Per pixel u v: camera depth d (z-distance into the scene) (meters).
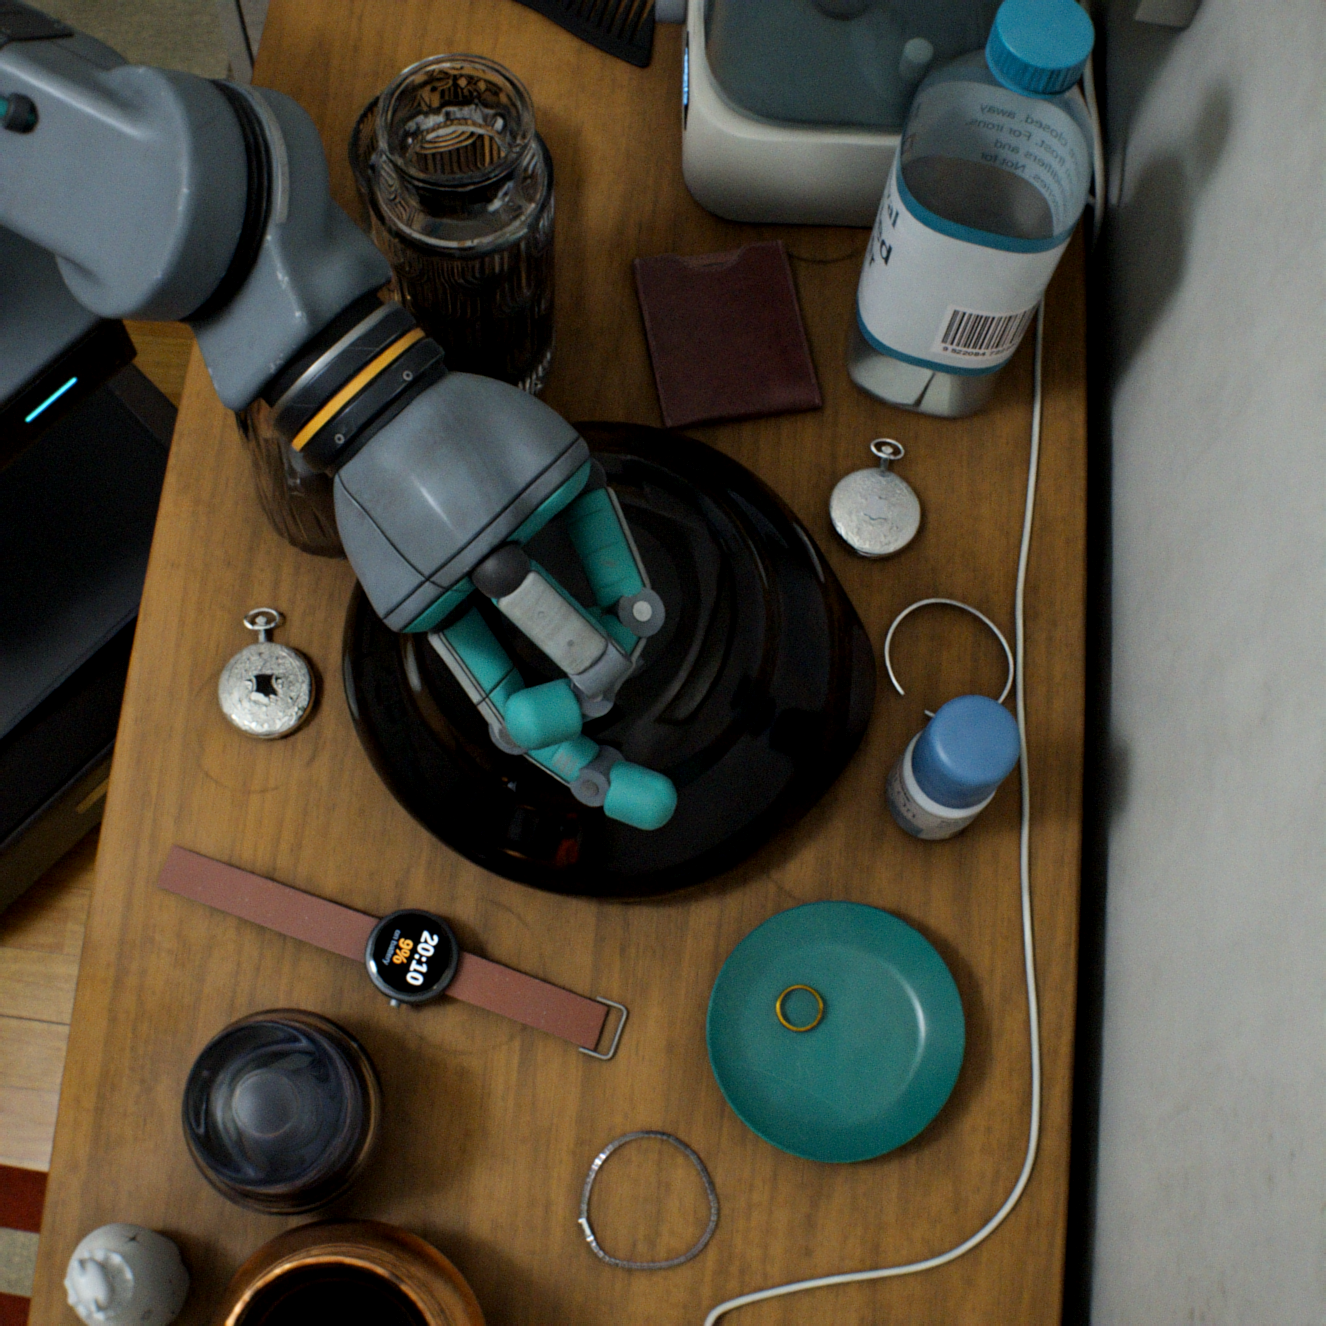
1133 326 0.915
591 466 0.627
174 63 1.942
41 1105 1.590
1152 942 0.781
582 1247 0.771
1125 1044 0.803
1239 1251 0.626
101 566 1.488
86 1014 0.789
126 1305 0.681
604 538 0.624
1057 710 0.862
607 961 0.812
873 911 0.806
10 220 0.573
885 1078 0.798
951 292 0.786
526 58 0.962
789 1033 0.802
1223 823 0.705
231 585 0.857
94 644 1.467
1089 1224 0.821
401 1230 0.722
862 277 0.847
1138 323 0.906
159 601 0.852
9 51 0.556
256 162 0.569
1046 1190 0.790
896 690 0.857
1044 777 0.851
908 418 0.906
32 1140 1.580
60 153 0.561
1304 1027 0.595
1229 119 0.774
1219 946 0.692
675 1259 0.771
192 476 0.874
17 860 1.528
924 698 0.860
